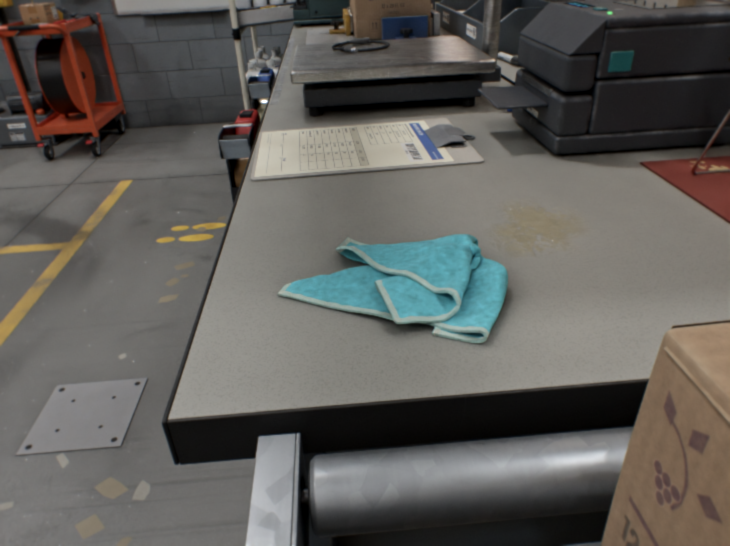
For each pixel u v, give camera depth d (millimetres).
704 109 742
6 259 2506
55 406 1657
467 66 960
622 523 212
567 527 592
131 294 2198
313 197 681
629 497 205
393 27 1682
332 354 416
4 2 3714
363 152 810
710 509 159
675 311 444
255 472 342
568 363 395
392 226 601
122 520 1315
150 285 2252
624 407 387
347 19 1815
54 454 1501
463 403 374
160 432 1553
